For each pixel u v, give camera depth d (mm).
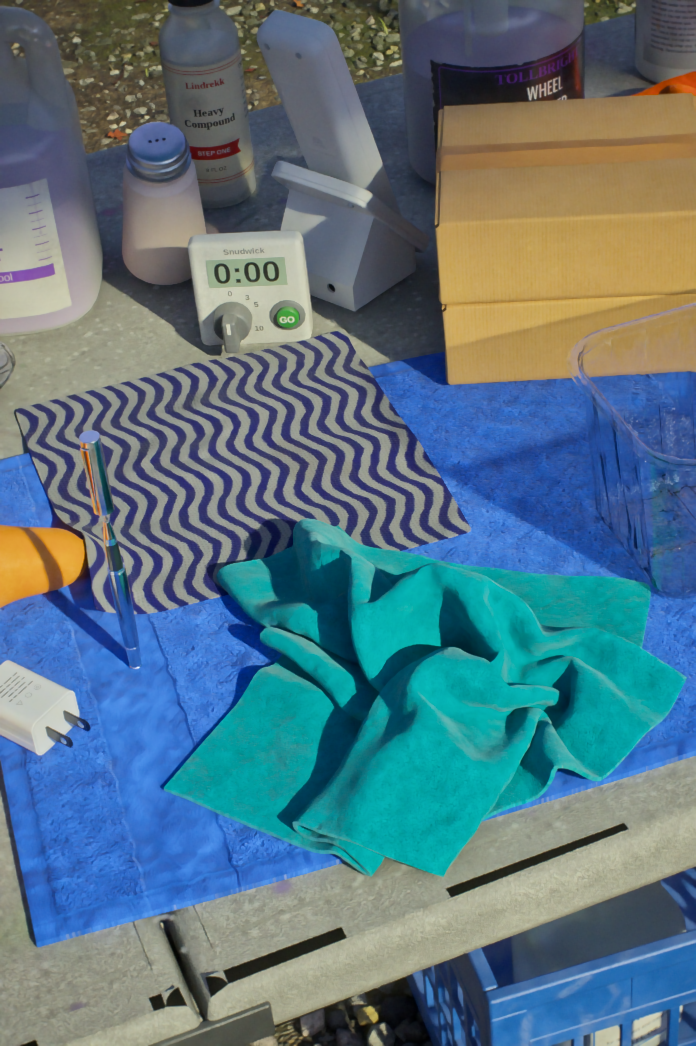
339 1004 1738
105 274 1298
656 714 934
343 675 959
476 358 1146
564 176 1124
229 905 880
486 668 921
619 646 950
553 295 1118
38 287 1222
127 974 855
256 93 3073
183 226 1240
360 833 883
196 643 1009
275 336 1215
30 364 1223
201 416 1158
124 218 1251
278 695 966
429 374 1176
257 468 1115
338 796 901
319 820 893
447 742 901
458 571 947
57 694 955
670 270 1104
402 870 888
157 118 3037
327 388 1170
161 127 1210
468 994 1462
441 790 894
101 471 913
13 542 1021
